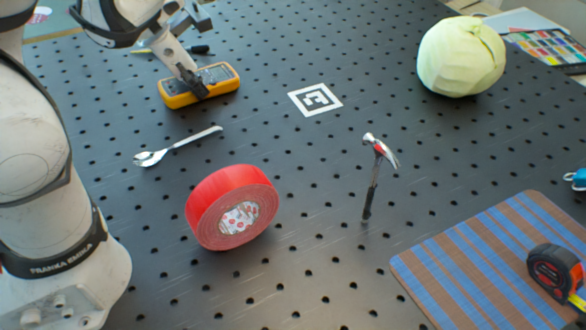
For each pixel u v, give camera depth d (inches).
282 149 34.39
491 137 35.47
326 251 27.80
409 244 28.19
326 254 27.65
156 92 39.59
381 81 40.92
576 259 24.21
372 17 49.73
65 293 22.66
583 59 56.58
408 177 32.33
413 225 29.26
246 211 27.86
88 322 24.16
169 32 34.15
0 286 22.15
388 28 47.96
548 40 59.89
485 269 26.84
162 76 41.37
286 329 24.23
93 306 24.25
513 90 39.99
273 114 37.44
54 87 40.07
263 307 25.14
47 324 23.93
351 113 37.57
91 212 22.56
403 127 36.47
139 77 41.24
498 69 36.36
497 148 34.55
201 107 38.08
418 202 30.65
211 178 25.00
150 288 25.95
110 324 24.40
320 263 27.19
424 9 51.15
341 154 34.02
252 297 25.57
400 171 32.76
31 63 42.85
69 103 38.41
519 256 27.50
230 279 26.39
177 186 31.63
